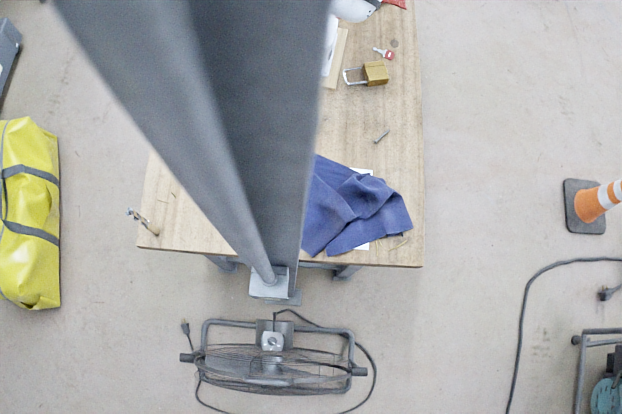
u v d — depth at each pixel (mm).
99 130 1822
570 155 1930
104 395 1556
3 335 1569
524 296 1744
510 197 1854
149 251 1712
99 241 1707
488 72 2004
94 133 1817
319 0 97
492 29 2076
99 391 1558
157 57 76
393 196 913
